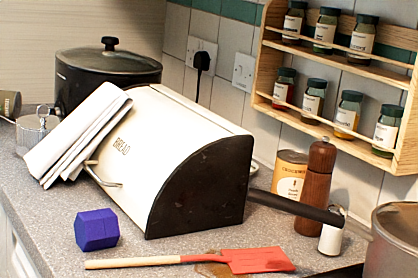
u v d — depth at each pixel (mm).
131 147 1048
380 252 741
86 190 1100
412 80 903
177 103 1140
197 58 1519
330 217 756
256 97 1268
